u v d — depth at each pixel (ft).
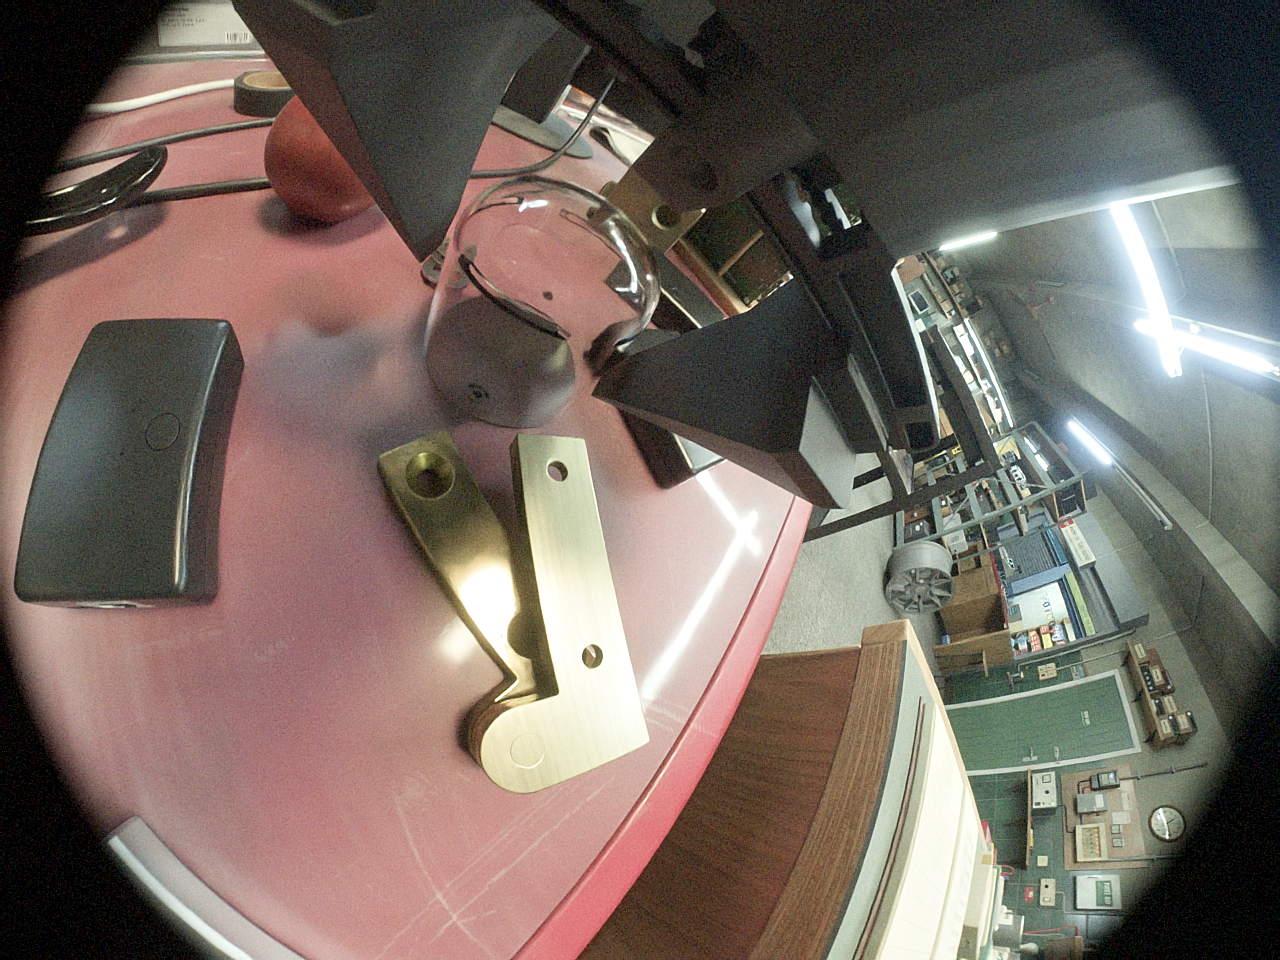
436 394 0.388
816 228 0.166
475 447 0.397
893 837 0.285
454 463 0.345
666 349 0.335
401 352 0.374
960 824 0.398
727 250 0.991
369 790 0.182
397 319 0.384
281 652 0.190
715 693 0.459
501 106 0.738
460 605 0.296
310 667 0.203
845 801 0.335
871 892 0.216
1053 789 3.394
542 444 0.371
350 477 0.292
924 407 0.214
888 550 9.215
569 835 0.260
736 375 0.255
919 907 0.210
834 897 0.209
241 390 0.230
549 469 0.449
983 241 10.843
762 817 0.394
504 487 0.401
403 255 0.419
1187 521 2.780
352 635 0.240
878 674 0.502
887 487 11.736
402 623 0.275
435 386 0.390
